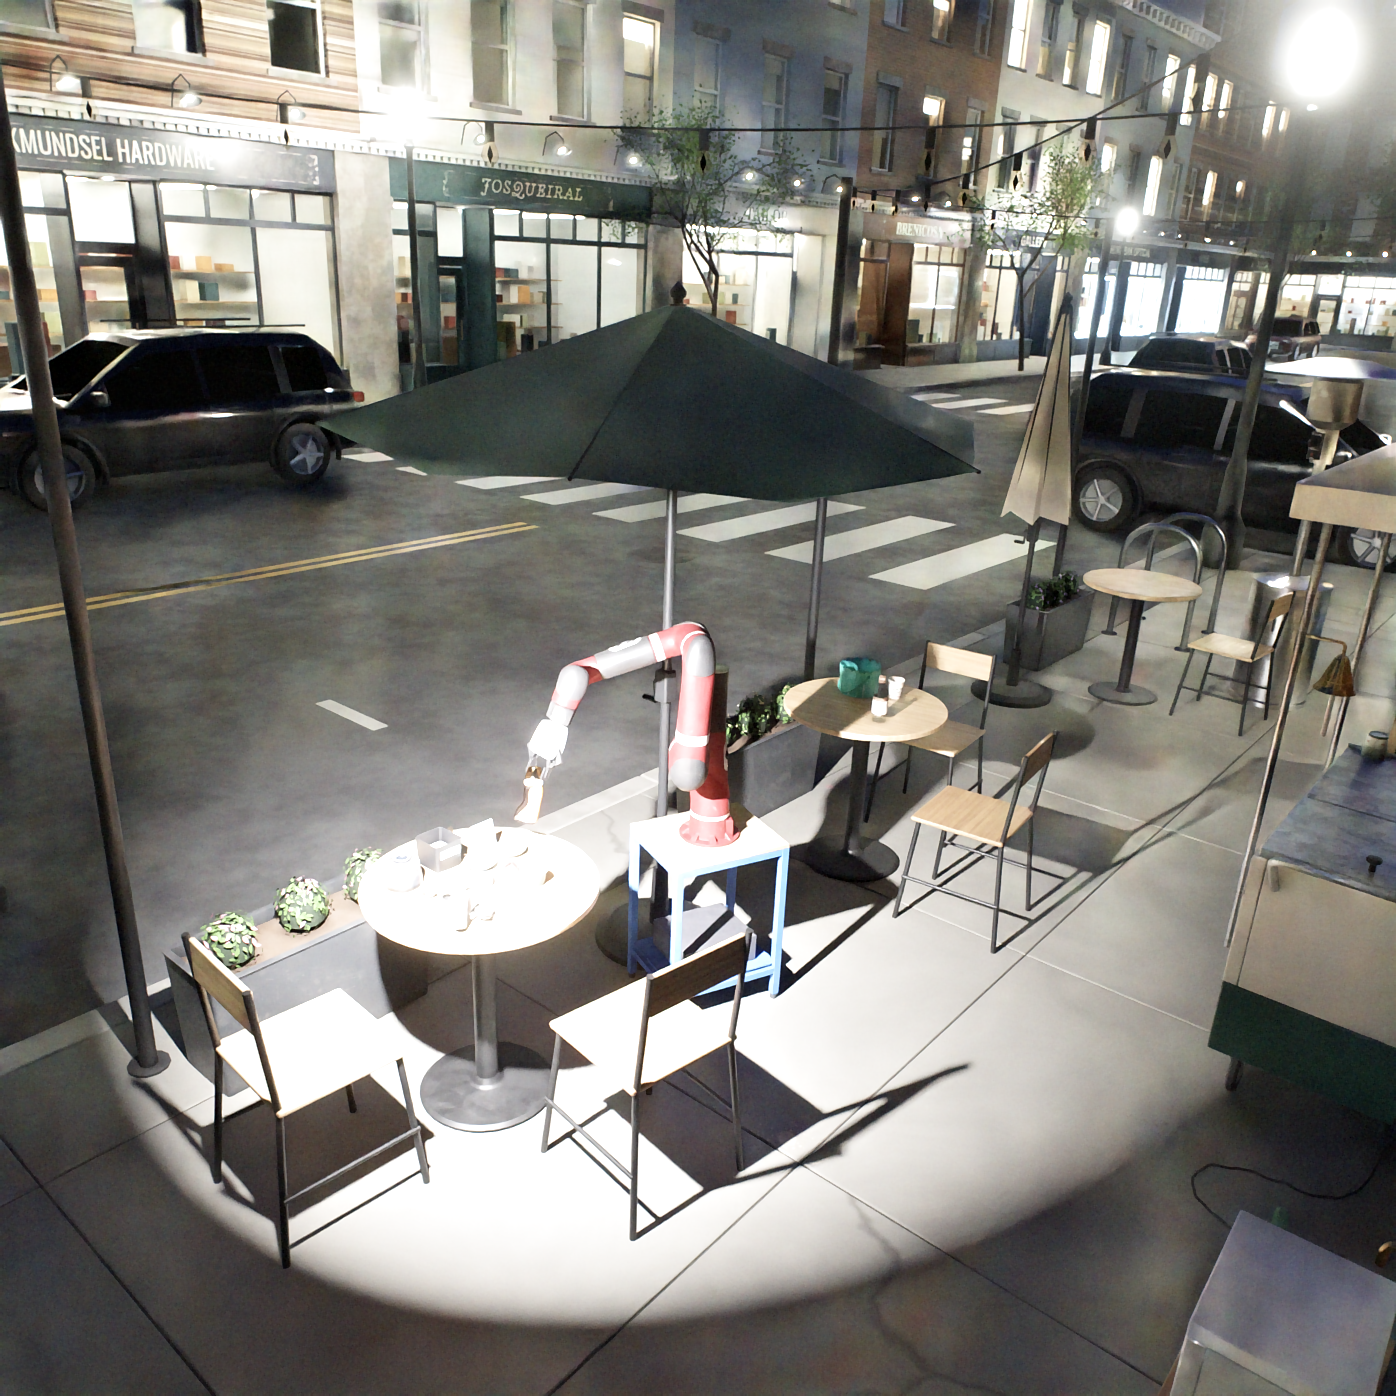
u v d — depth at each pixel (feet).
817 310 95.859
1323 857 11.062
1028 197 109.703
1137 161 135.457
